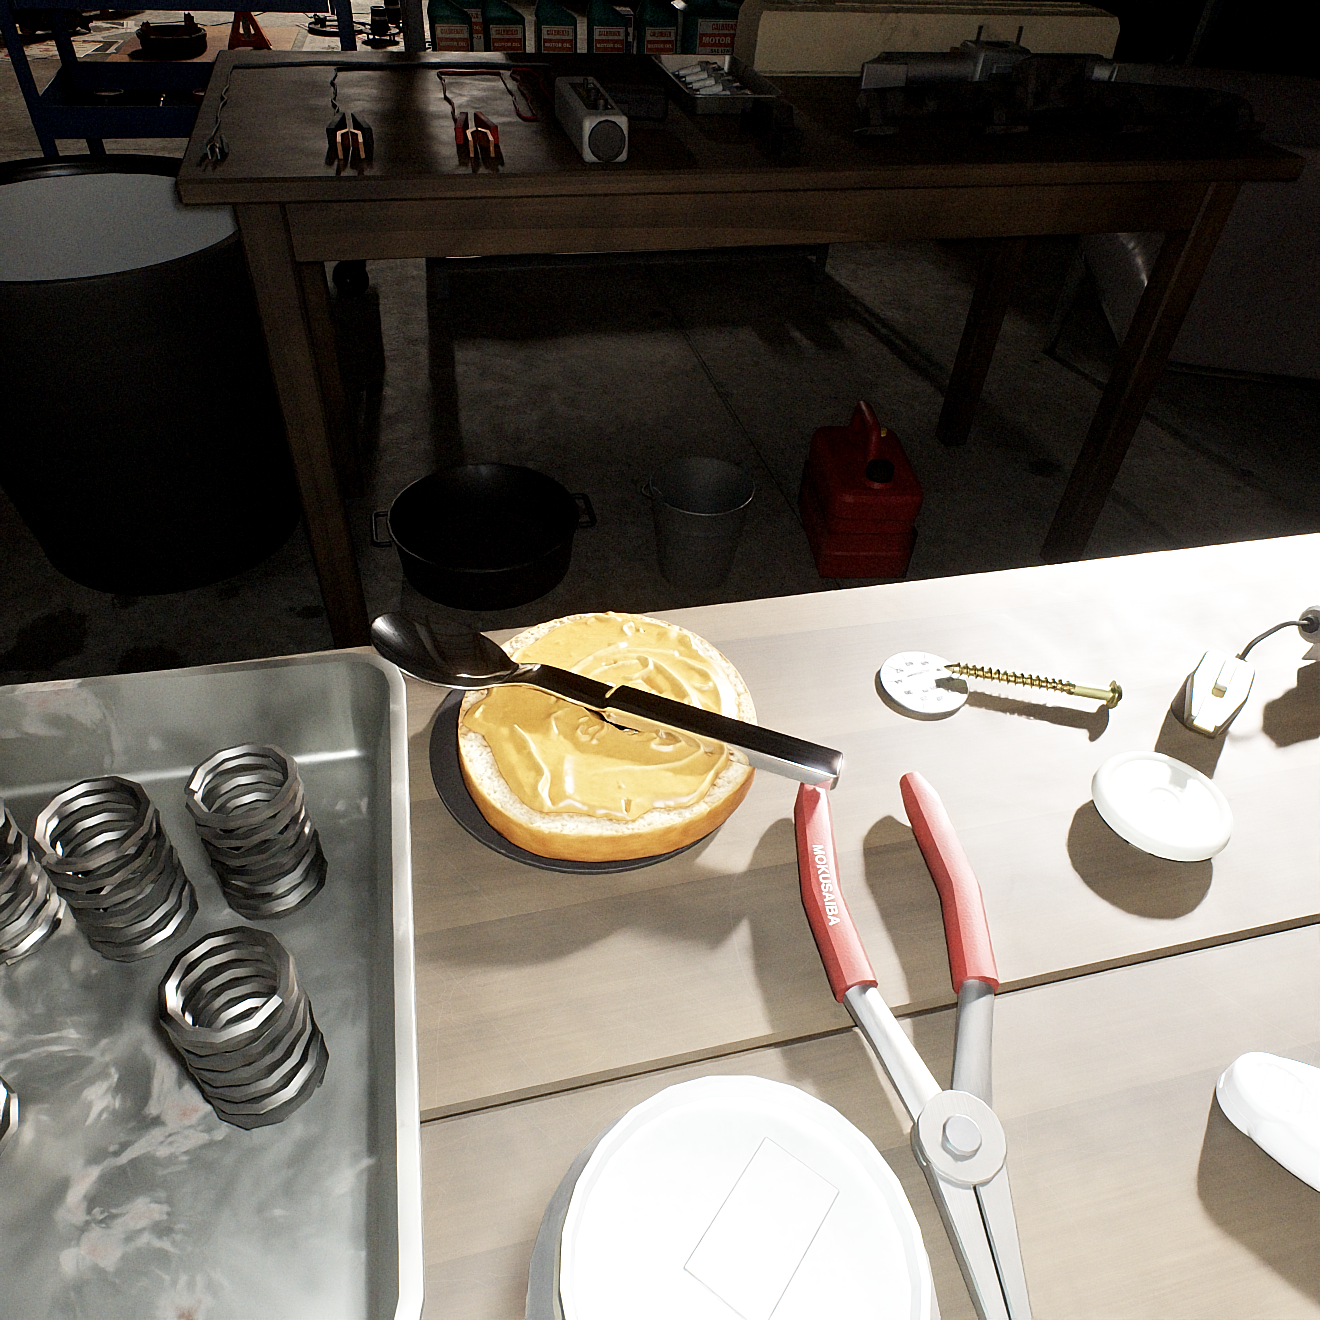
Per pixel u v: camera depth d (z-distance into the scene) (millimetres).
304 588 1839
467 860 338
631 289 2956
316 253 1258
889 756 385
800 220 1385
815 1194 153
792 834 354
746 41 1662
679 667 380
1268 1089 279
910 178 1323
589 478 2173
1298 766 393
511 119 1373
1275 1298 253
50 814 277
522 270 3017
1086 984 316
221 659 1687
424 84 1486
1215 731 376
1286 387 2709
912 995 310
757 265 3154
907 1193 267
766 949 319
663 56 1592
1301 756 397
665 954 316
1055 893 342
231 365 1595
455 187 1192
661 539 1850
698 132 1377
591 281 2984
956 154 1367
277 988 244
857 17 1637
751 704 372
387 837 307
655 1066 290
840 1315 143
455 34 2453
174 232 1844
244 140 1236
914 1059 284
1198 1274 256
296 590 1834
